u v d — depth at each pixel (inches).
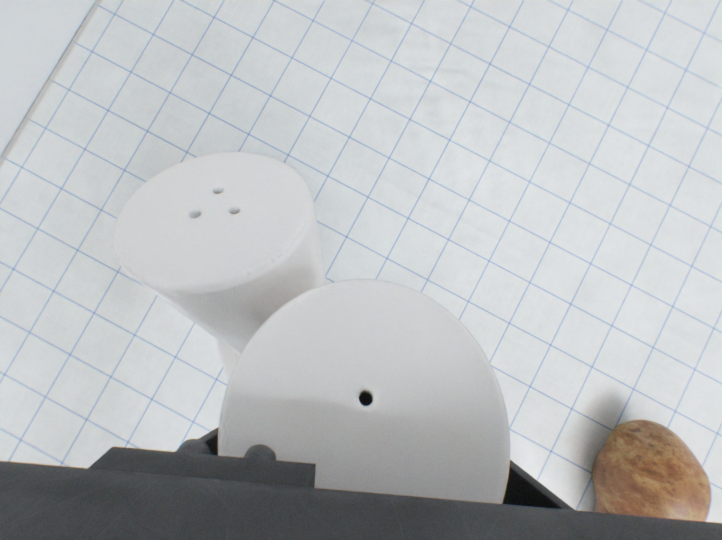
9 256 9.41
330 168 9.64
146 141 9.63
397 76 9.81
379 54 9.84
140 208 2.30
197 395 9.25
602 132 9.78
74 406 9.21
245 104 9.72
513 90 9.82
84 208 9.51
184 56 9.78
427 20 9.92
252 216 2.28
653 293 9.53
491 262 9.54
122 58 9.76
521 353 9.40
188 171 2.58
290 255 2.18
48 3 8.85
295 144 9.67
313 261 2.68
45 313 9.34
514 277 9.52
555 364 9.39
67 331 9.32
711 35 9.97
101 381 9.25
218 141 9.65
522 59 9.88
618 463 8.13
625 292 9.53
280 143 9.67
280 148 9.66
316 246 2.68
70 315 9.34
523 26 9.93
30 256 9.42
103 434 9.17
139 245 2.09
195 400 9.25
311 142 9.68
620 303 9.51
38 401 9.20
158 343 9.32
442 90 9.80
